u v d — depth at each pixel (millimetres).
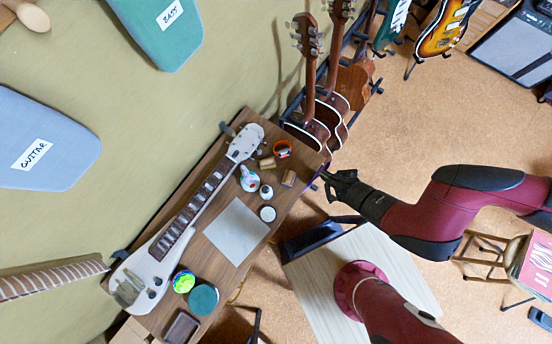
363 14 1012
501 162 1577
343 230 1348
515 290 1379
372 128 1648
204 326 667
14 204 336
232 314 1371
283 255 918
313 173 774
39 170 278
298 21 586
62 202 412
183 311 664
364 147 1615
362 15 1011
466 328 1334
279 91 1118
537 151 1593
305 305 699
